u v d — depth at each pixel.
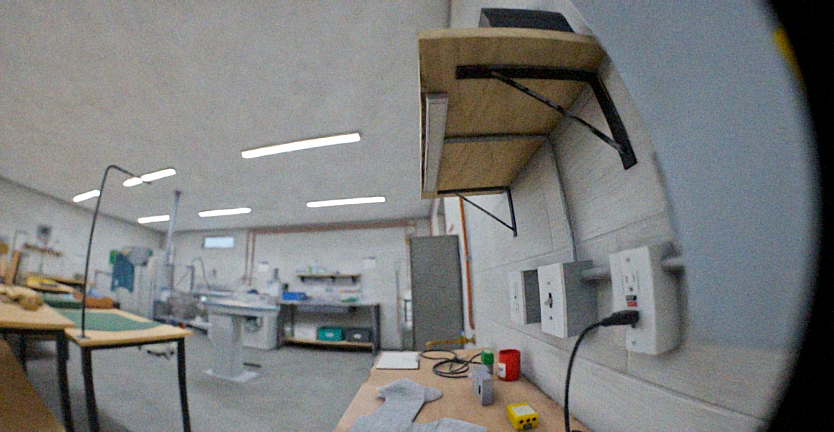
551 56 0.257
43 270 2.734
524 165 0.571
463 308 1.553
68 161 2.019
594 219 0.319
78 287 3.489
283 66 1.405
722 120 0.052
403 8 1.053
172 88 1.420
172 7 0.866
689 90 0.068
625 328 0.196
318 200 3.860
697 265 0.074
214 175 2.854
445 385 0.573
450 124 0.428
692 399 0.099
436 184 0.667
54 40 0.705
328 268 4.983
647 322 0.163
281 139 2.215
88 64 0.985
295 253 5.199
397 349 4.285
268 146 2.291
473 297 1.259
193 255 5.718
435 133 0.434
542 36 0.234
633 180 0.228
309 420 1.742
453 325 1.533
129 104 1.457
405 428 0.360
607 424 0.216
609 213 0.282
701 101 0.062
